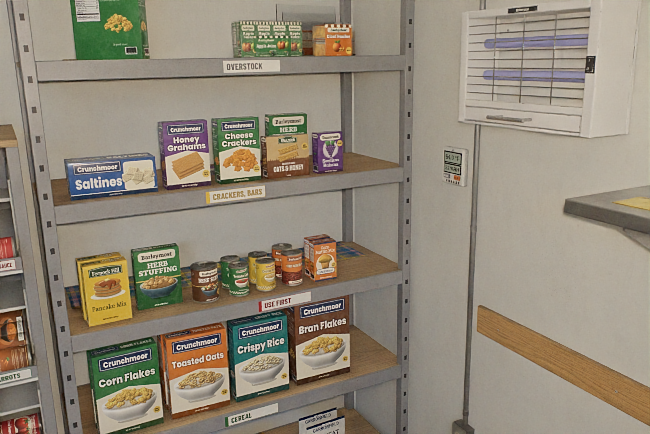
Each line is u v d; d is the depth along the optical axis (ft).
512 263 6.076
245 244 8.080
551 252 5.614
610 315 5.133
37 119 5.289
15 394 6.073
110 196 5.879
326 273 7.159
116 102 6.985
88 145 6.943
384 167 7.165
